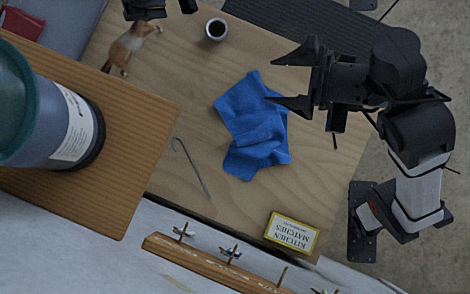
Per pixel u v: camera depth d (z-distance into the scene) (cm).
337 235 202.6
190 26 128.0
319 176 124.7
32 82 39.4
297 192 124.5
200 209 124.3
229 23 128.0
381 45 61.2
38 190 63.0
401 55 60.0
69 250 49.5
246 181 124.8
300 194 124.4
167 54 127.4
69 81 64.1
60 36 127.3
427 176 68.5
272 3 210.0
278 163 122.8
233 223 124.0
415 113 63.3
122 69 121.0
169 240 69.7
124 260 54.8
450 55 208.0
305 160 125.1
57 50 127.0
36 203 62.9
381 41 61.4
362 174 204.4
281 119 125.1
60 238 52.5
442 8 209.6
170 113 63.7
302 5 209.8
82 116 54.6
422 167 66.5
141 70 127.1
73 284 40.2
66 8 128.0
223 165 124.9
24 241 46.1
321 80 66.4
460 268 201.3
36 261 42.0
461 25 209.0
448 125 62.5
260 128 121.6
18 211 56.4
